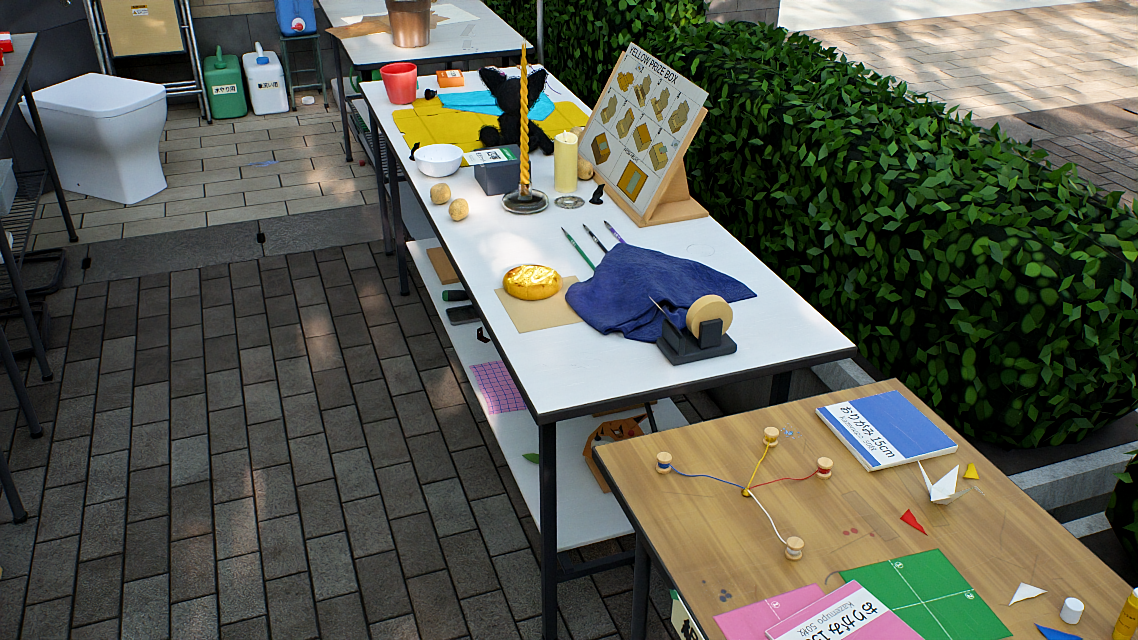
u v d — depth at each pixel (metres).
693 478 1.378
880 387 1.571
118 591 2.106
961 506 1.329
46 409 2.673
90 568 2.164
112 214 3.760
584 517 2.000
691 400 2.715
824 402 1.536
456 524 2.286
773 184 2.317
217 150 4.339
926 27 6.191
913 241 1.850
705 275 1.868
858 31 6.106
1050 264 1.612
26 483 2.409
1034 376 1.683
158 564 2.175
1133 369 1.743
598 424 2.270
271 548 2.218
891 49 5.761
